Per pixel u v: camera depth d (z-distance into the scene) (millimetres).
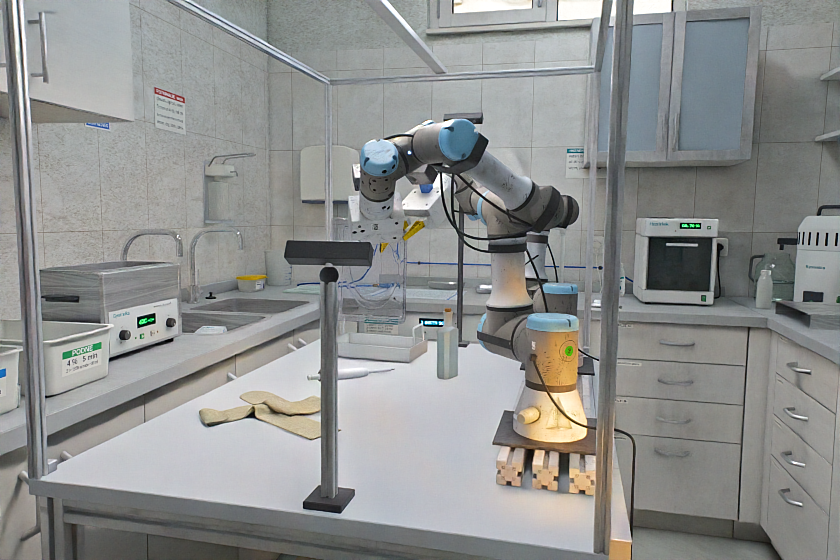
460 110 3144
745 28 2558
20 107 964
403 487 995
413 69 3175
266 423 1291
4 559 1101
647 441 2515
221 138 2898
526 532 860
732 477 2459
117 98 1744
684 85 2625
